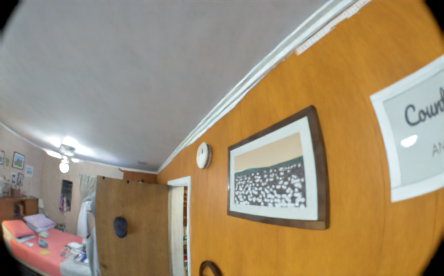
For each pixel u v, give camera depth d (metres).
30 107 0.543
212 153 0.749
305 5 0.251
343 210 0.199
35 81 0.360
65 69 0.381
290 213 0.284
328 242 0.201
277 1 0.258
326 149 0.261
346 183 0.208
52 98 0.530
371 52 0.171
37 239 0.836
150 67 0.476
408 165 0.102
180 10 0.290
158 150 1.558
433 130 0.065
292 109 0.358
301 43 0.337
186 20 0.320
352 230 0.169
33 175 1.642
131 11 0.265
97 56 0.378
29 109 0.562
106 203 1.303
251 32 0.357
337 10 0.215
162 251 1.406
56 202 2.051
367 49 0.177
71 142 1.404
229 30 0.355
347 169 0.213
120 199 1.400
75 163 2.646
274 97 0.424
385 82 0.153
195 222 0.811
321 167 0.246
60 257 0.890
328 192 0.230
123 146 1.457
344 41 0.224
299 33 0.325
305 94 0.325
